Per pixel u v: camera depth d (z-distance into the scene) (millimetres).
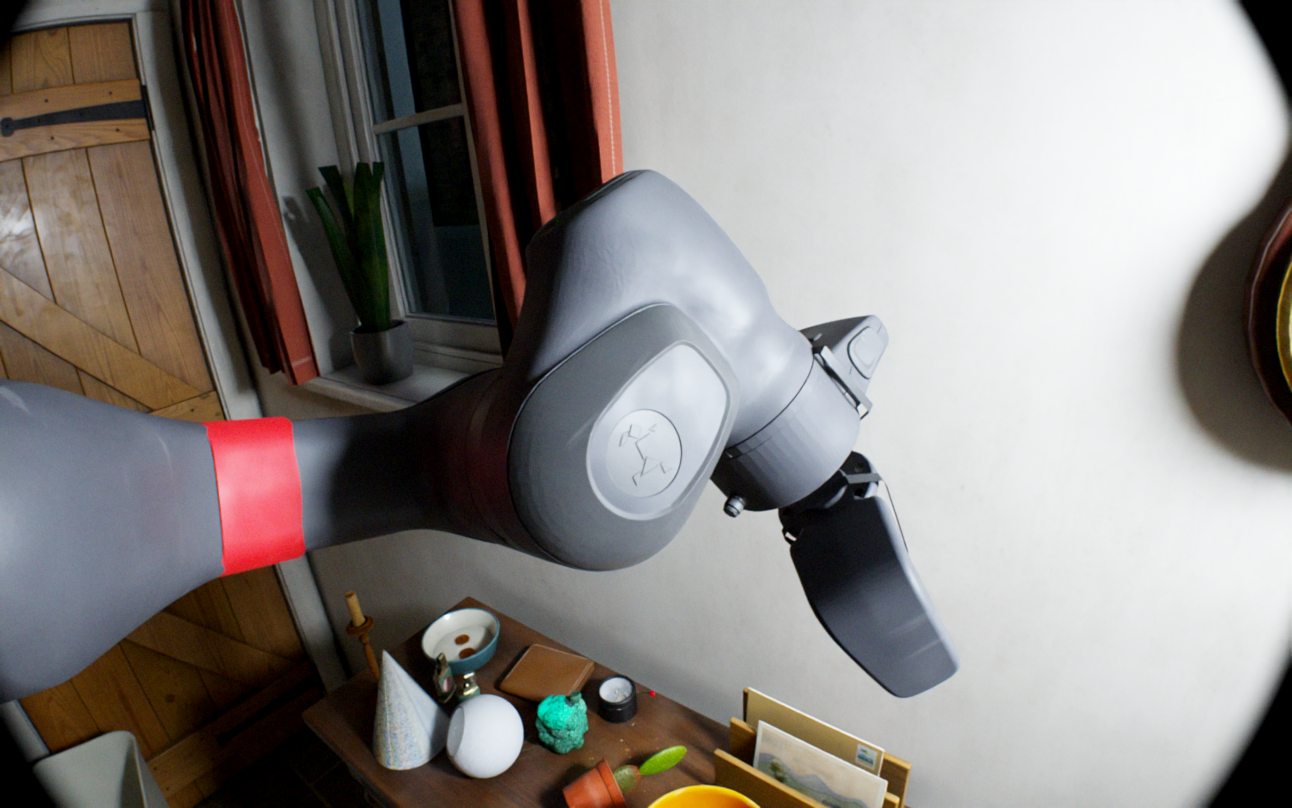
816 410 296
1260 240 360
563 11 558
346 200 1120
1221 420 413
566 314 248
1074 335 462
